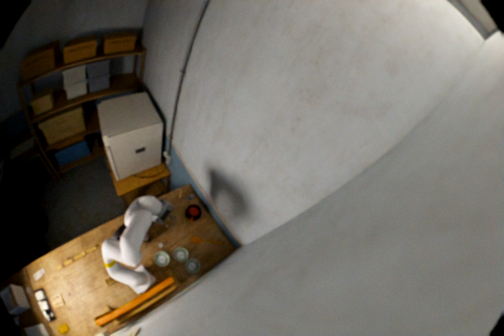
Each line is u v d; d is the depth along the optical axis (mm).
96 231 710
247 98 601
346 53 326
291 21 370
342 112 403
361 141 395
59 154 1084
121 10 752
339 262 152
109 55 877
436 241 63
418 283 54
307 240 298
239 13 456
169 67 912
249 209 845
